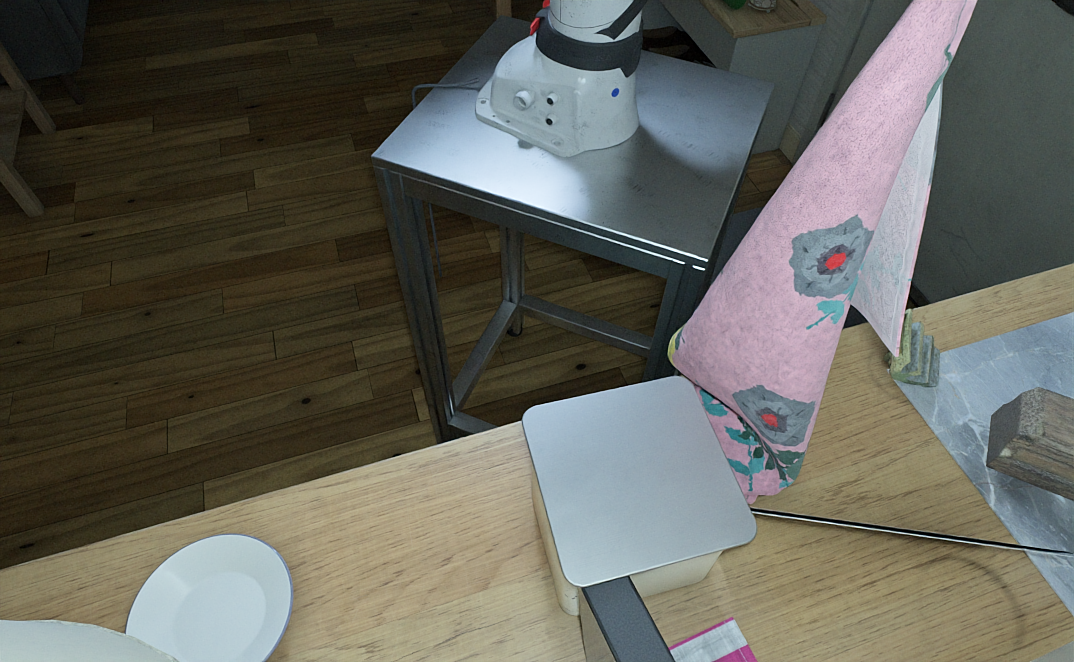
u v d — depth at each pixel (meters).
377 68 2.406
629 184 0.847
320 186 2.022
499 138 0.894
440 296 1.779
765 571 0.515
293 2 2.663
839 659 0.479
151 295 1.751
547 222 0.832
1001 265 1.533
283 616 0.464
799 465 0.518
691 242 0.788
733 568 0.515
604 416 0.462
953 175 1.597
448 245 1.892
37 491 1.423
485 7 2.686
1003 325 0.669
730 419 0.588
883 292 0.410
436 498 0.542
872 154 0.332
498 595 0.498
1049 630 0.495
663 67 1.008
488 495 0.545
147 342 1.661
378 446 1.511
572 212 0.813
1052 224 1.395
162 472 1.458
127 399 1.563
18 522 1.382
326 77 2.363
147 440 1.502
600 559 0.403
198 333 1.683
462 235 1.917
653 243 0.786
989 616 0.500
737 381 0.492
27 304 1.721
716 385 0.524
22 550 1.348
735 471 0.555
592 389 1.619
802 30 1.853
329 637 0.477
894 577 0.515
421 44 2.509
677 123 0.926
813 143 0.356
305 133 2.172
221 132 2.162
